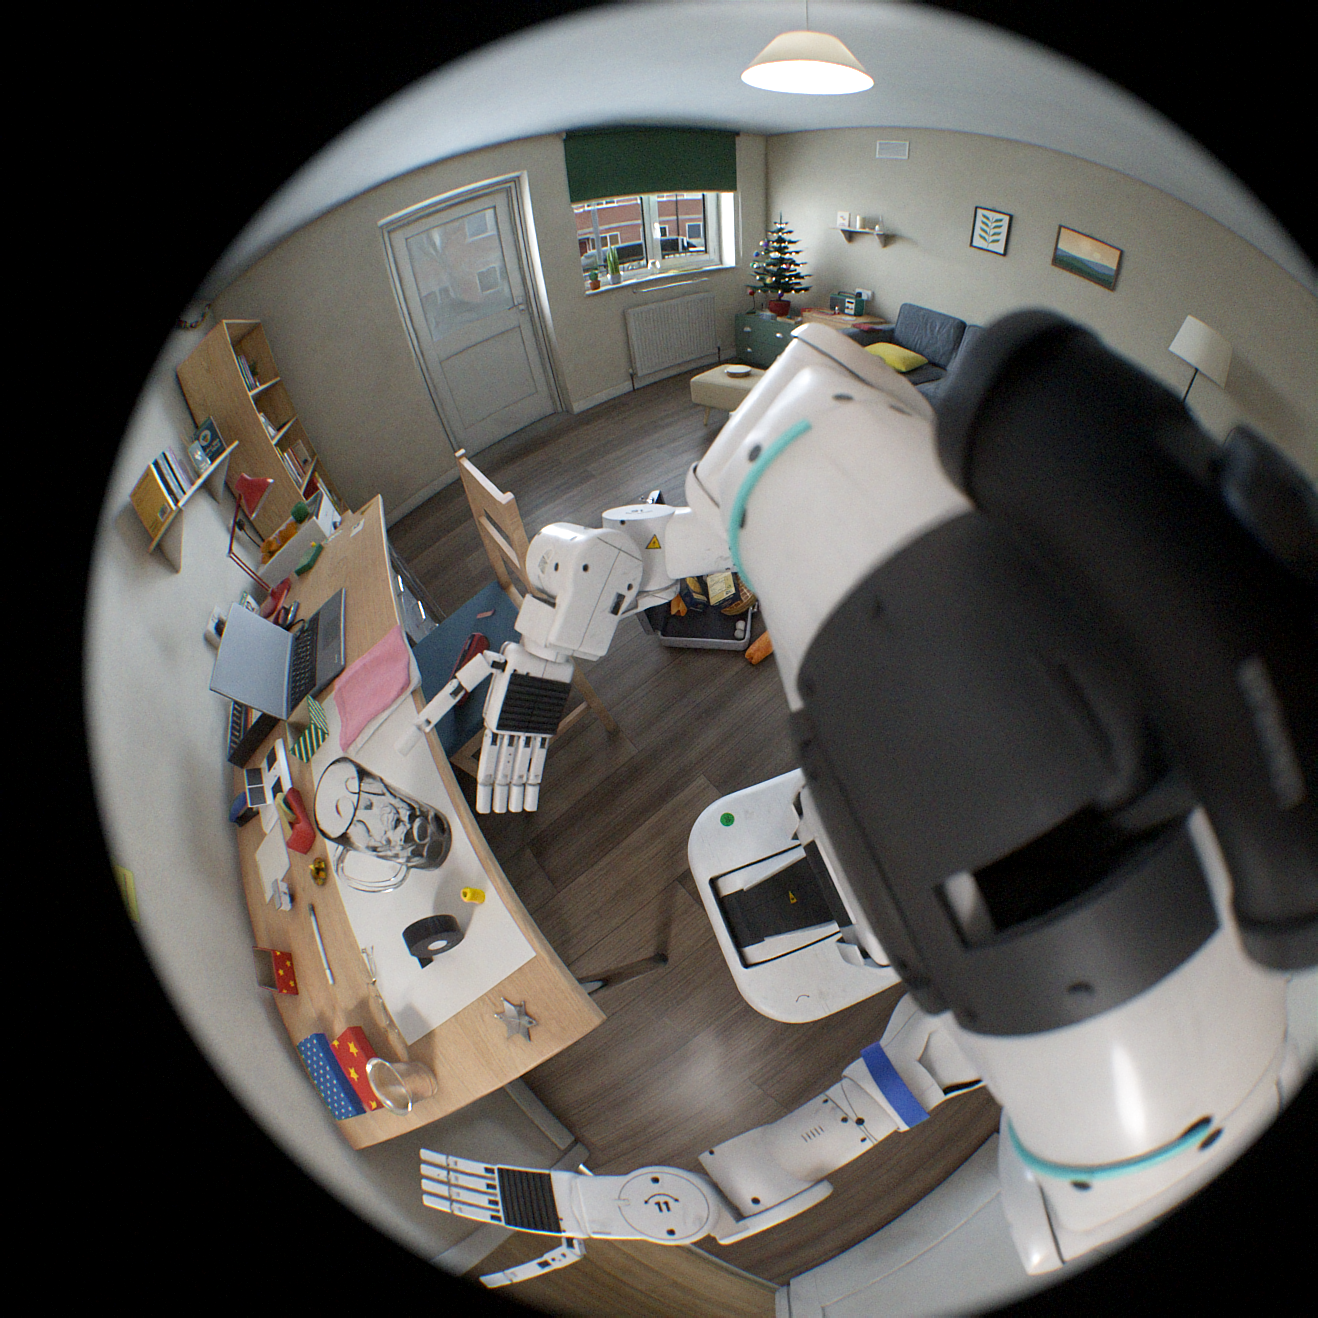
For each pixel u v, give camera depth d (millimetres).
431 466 2125
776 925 625
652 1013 889
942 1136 622
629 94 570
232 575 646
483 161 733
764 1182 154
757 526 139
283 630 615
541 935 422
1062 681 69
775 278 2382
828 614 112
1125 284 1071
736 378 2143
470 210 1074
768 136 1512
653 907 1062
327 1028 232
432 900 409
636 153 1262
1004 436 52
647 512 408
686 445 2331
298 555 869
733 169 1721
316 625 660
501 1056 305
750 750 1327
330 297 756
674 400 2746
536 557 352
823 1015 629
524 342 2177
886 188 1553
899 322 2223
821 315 2430
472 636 924
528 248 1573
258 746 486
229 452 495
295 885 360
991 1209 287
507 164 857
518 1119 542
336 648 621
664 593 434
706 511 234
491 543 1004
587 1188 123
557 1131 590
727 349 3242
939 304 2107
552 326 2084
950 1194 427
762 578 143
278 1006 201
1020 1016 57
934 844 81
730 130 1355
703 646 1506
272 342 608
